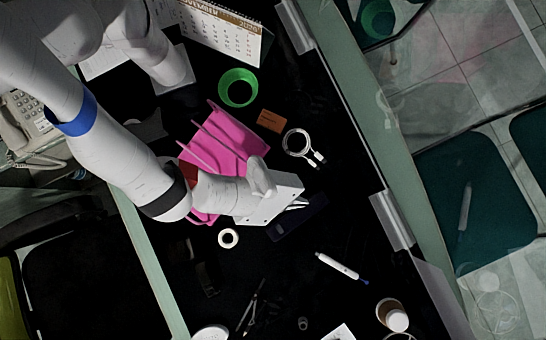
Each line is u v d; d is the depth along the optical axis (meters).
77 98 0.393
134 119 0.970
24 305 1.265
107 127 0.439
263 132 0.976
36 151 1.043
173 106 0.998
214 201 0.627
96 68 1.017
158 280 0.978
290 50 0.985
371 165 0.950
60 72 0.377
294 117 0.973
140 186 0.514
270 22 0.994
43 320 1.305
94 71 1.017
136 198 0.531
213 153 0.964
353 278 0.922
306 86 0.976
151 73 0.891
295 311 0.940
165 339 1.278
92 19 0.521
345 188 0.951
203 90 0.995
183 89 0.999
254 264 0.955
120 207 0.999
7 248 1.222
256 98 0.983
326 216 0.950
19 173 1.346
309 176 0.960
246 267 0.956
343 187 0.952
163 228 0.978
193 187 0.613
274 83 0.982
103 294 1.297
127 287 1.289
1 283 1.207
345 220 0.946
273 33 0.991
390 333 0.917
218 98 0.991
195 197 0.638
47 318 1.303
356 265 0.937
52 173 1.399
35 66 0.343
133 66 1.014
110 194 1.770
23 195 1.407
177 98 0.999
